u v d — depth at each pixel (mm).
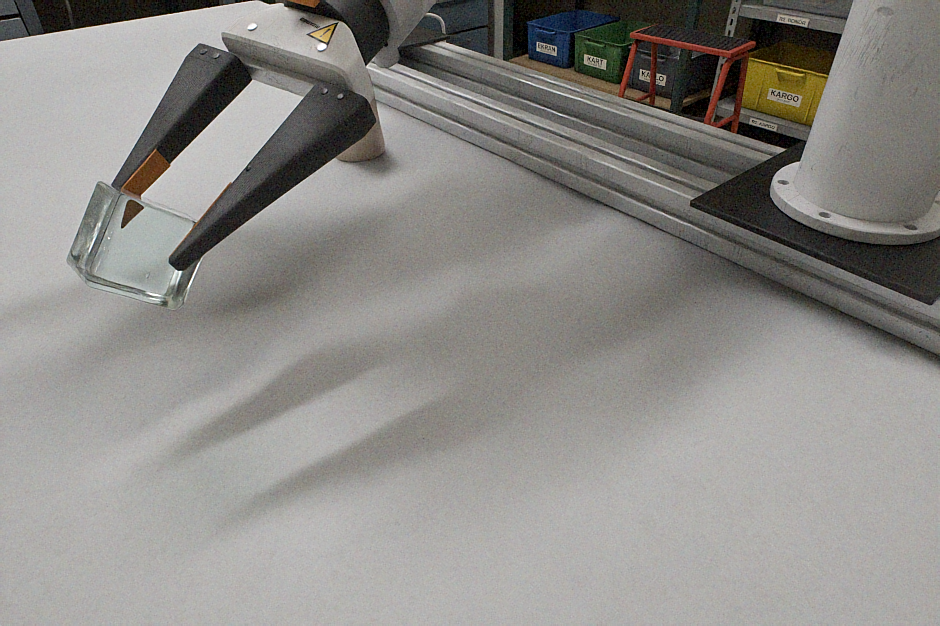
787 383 396
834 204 451
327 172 654
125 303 476
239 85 390
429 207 589
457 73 857
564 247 529
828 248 435
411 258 519
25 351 433
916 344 421
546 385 398
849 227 438
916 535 310
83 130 759
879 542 308
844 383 395
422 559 304
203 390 400
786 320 447
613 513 323
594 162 575
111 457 358
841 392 389
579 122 715
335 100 343
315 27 366
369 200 602
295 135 338
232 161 680
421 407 385
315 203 599
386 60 440
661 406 382
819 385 394
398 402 388
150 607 288
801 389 392
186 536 316
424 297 476
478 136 691
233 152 699
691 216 526
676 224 533
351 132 345
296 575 299
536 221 565
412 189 620
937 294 391
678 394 390
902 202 432
